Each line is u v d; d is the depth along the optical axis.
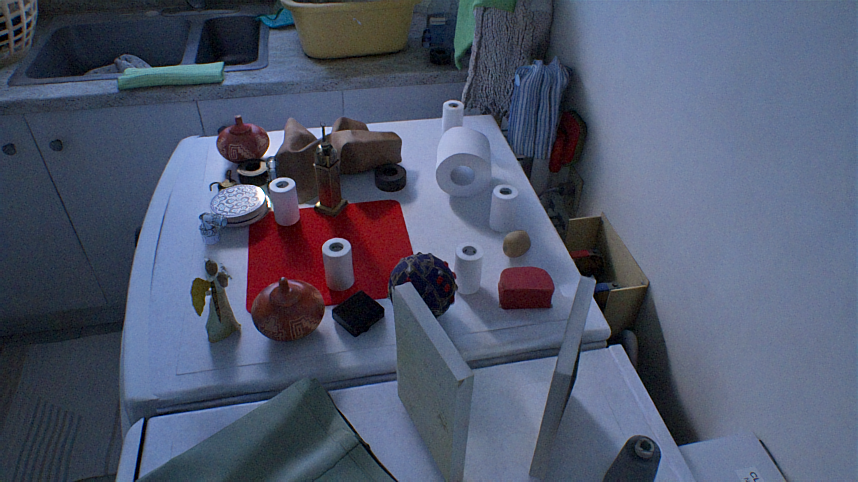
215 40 2.019
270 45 1.823
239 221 1.077
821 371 0.703
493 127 1.391
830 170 0.660
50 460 1.754
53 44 1.848
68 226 1.821
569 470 0.760
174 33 1.988
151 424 0.792
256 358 0.870
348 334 0.910
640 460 0.668
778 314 0.763
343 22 1.675
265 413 0.771
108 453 1.777
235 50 2.065
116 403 1.911
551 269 1.034
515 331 0.926
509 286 0.939
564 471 0.759
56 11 1.971
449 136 1.175
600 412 0.826
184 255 1.033
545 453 0.719
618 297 1.077
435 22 1.823
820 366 0.704
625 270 1.147
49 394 1.927
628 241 1.132
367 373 0.873
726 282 0.860
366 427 0.798
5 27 1.663
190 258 1.027
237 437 0.744
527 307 0.951
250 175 1.165
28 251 1.846
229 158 1.205
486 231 1.104
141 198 1.813
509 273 0.963
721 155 0.840
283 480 0.725
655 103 0.989
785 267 0.743
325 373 0.859
